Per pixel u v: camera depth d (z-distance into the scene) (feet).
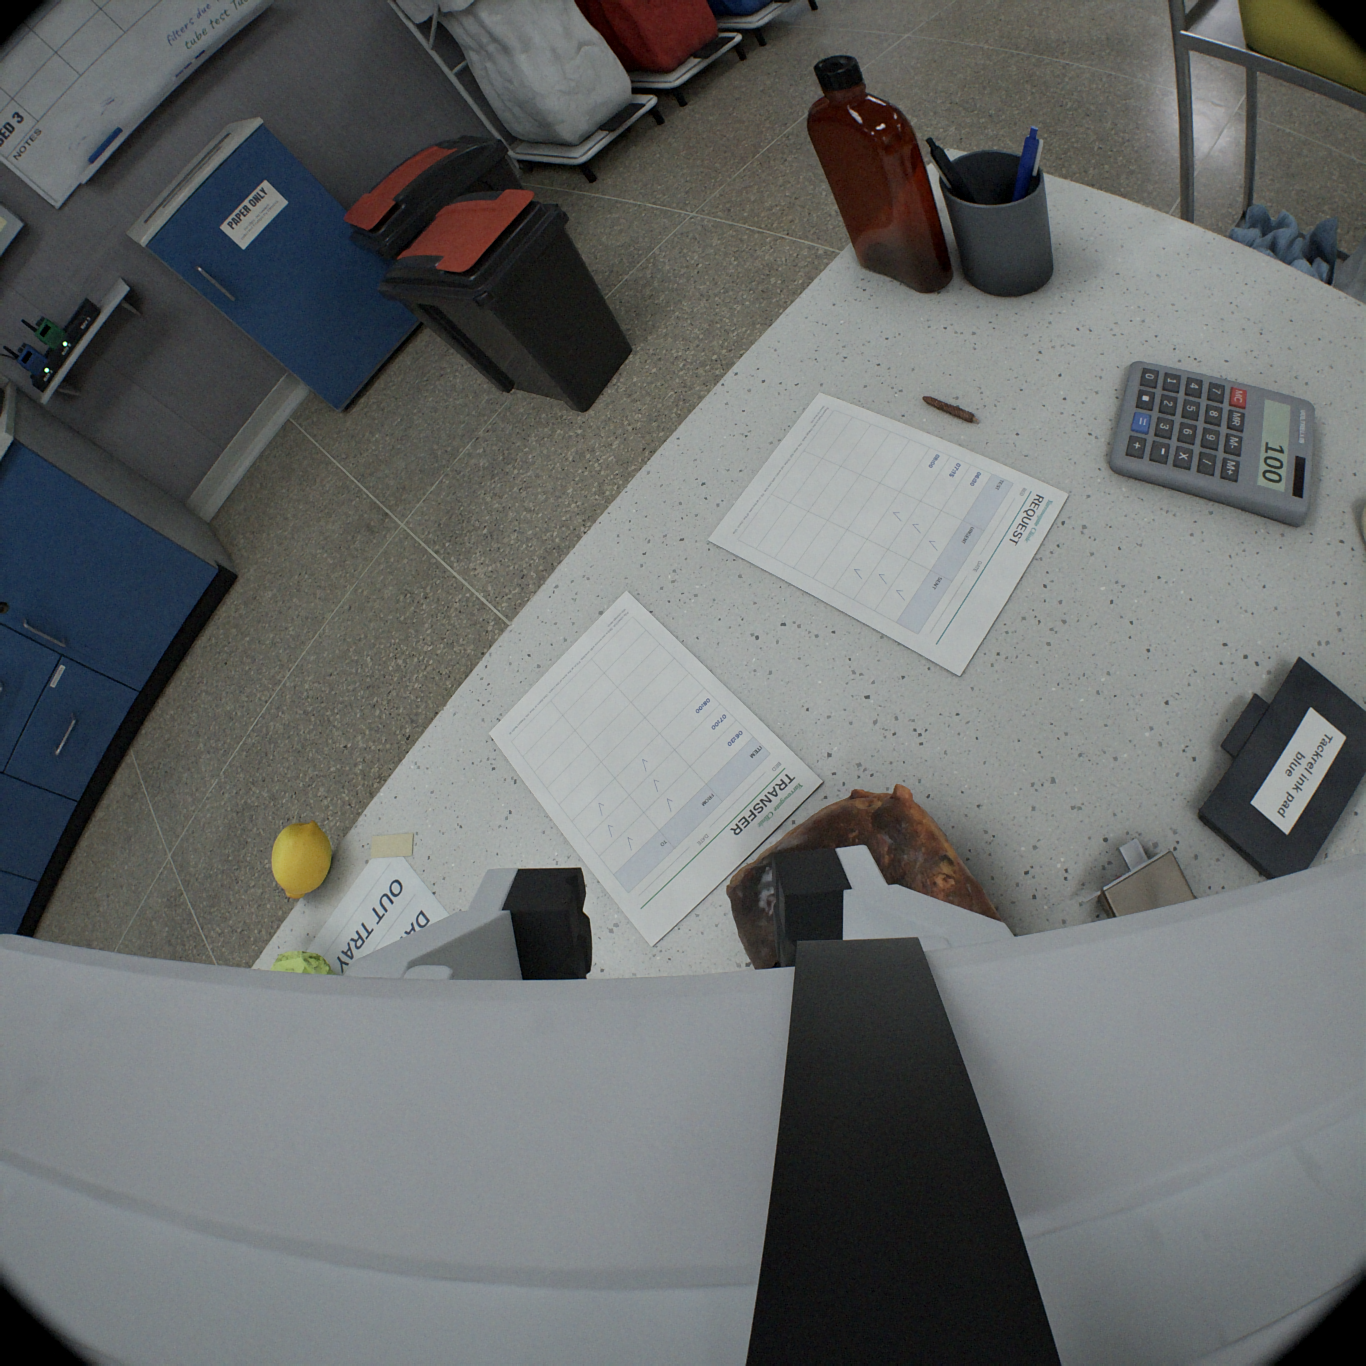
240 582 7.071
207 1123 0.165
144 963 0.245
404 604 5.899
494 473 6.033
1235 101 4.601
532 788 1.880
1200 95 4.772
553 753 1.892
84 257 5.397
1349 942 0.190
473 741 2.009
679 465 2.074
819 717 1.670
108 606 6.012
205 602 6.987
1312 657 1.265
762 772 1.669
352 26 5.764
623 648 1.923
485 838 1.887
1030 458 1.683
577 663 1.960
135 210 5.509
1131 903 1.196
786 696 1.717
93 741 6.473
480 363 5.991
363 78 6.244
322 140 6.416
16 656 5.478
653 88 7.841
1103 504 1.573
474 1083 0.193
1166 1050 0.172
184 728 6.658
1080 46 5.550
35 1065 0.171
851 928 0.351
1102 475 1.596
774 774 1.657
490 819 1.902
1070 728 1.446
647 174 6.984
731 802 1.672
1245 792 1.206
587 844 1.768
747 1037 0.210
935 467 1.767
